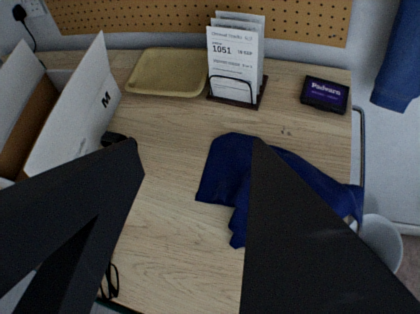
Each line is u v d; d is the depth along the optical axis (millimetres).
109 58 814
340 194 501
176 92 670
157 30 732
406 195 1034
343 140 579
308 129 603
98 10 716
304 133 600
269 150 55
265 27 643
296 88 660
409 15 452
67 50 908
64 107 502
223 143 600
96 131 647
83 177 53
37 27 842
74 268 52
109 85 670
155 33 768
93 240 57
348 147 570
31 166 436
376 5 524
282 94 657
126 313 1158
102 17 734
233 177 574
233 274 489
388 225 1042
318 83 638
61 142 521
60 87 753
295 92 655
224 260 502
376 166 953
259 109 646
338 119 605
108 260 62
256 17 579
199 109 669
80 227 53
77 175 52
